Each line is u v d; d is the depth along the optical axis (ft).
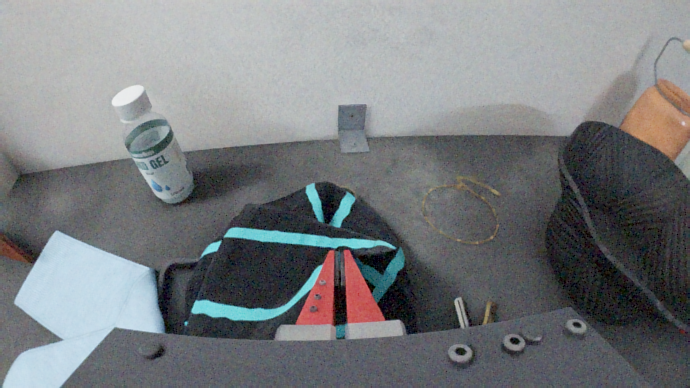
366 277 0.645
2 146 0.907
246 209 0.700
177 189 0.838
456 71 0.932
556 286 0.698
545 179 0.955
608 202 0.795
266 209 0.687
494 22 0.787
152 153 0.710
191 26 0.738
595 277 0.545
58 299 0.650
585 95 1.008
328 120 1.067
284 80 0.923
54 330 0.592
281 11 0.744
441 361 0.192
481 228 0.828
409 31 0.817
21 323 0.593
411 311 0.586
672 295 0.503
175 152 0.779
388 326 0.279
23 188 0.939
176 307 0.664
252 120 1.034
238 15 0.737
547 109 1.070
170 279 0.701
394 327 0.277
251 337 0.520
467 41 0.843
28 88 0.751
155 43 0.756
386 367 0.194
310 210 0.712
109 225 0.831
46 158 1.015
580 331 0.179
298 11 0.749
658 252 0.637
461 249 0.786
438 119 1.097
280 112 1.020
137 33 0.719
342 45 0.844
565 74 0.931
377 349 0.213
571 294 0.650
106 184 0.944
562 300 0.670
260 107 0.995
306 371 0.195
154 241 0.800
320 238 0.650
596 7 0.701
